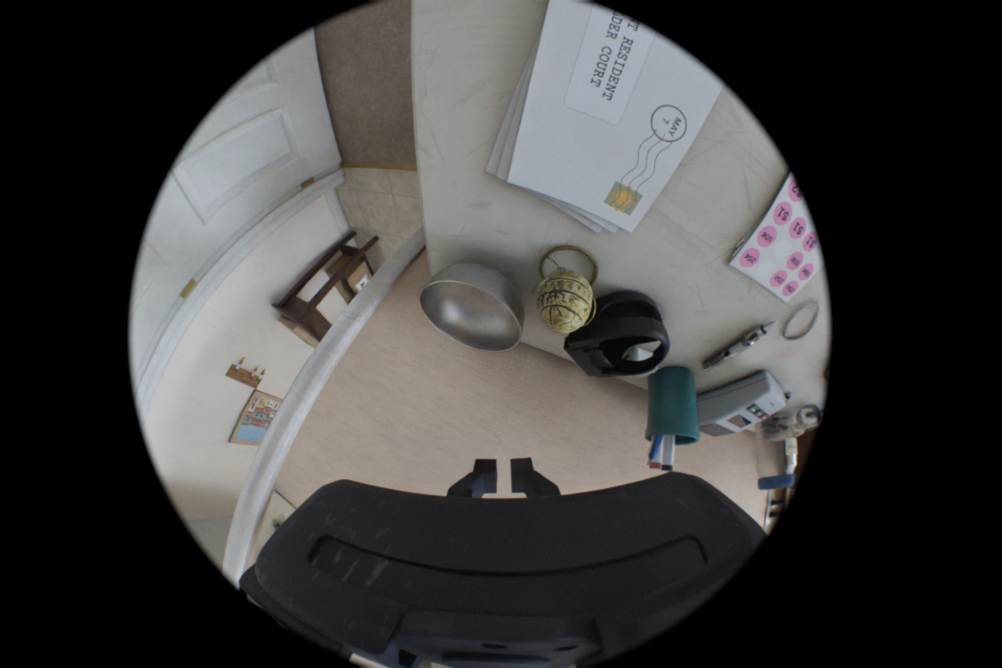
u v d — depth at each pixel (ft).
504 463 0.854
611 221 0.418
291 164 1.894
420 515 0.228
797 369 0.326
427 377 1.026
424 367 1.051
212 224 1.226
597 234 0.480
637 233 0.425
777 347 0.363
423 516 0.226
